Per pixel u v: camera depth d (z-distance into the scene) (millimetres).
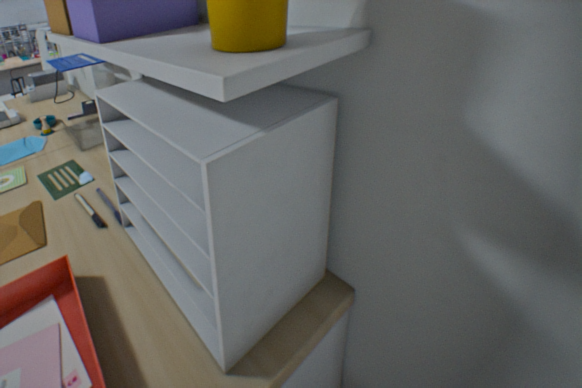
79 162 822
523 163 239
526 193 243
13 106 1374
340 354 449
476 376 313
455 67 258
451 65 260
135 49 349
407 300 353
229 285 302
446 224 297
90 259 509
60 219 613
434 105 278
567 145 217
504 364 289
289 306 390
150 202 456
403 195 324
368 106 328
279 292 366
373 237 367
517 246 256
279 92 375
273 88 391
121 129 458
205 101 376
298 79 395
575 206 222
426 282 329
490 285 280
